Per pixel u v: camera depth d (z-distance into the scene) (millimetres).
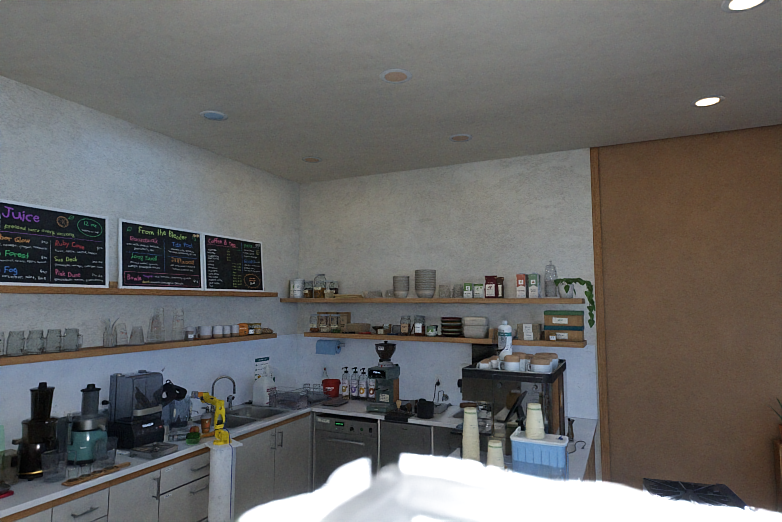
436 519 353
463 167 4461
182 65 2620
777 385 3338
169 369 3659
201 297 3976
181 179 3842
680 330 3613
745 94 2966
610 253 3864
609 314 3829
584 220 3969
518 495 294
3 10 2127
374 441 3930
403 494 322
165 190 3704
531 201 4168
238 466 3420
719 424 3461
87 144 3176
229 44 2404
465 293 4070
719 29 2259
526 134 3687
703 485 3318
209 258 4027
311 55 2510
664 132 3635
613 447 3738
